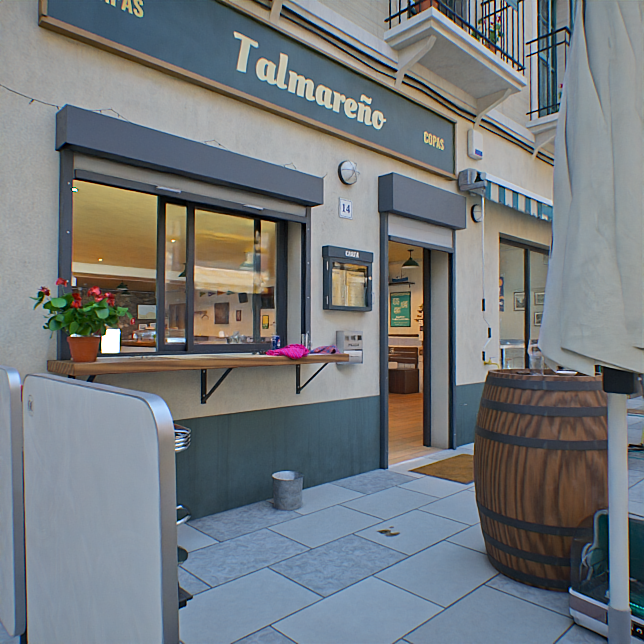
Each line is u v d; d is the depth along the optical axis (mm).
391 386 9929
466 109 5387
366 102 4262
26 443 1045
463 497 3608
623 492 1469
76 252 9462
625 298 1332
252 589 2304
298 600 2211
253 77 3468
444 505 3439
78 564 838
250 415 3462
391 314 10525
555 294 1487
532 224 6499
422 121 4805
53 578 933
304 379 3810
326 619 2065
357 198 4242
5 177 2495
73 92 2718
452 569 2506
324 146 3989
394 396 9379
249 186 3291
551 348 1480
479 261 5582
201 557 2631
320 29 3924
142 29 2933
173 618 638
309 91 3819
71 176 2649
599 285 1364
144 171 2934
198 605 2168
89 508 798
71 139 2550
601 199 1387
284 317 3875
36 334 2579
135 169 2898
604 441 2260
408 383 9778
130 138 2757
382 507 3396
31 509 1027
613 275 1349
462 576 2434
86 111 2602
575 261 1418
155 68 3021
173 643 637
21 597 1143
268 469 3560
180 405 3116
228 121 3384
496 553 2461
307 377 3831
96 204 5910
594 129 1419
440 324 5200
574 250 1427
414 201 4507
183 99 3161
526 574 2335
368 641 1918
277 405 3631
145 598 661
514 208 6167
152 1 2978
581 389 2290
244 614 2100
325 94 3933
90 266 10986
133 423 679
